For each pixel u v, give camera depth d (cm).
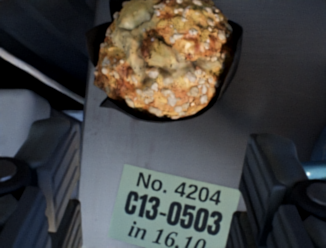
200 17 21.1
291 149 10.6
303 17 28.8
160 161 28.8
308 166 16.8
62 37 62.6
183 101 21.6
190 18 20.9
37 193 8.1
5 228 6.9
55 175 9.1
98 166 29.6
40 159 9.1
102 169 29.5
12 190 8.0
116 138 29.7
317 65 27.9
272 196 9.1
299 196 8.5
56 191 9.5
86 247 28.5
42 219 8.4
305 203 8.3
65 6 53.1
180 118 23.5
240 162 27.7
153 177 28.6
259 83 28.5
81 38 63.0
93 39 24.2
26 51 71.8
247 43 29.2
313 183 9.0
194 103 22.1
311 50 28.2
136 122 29.7
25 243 7.0
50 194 9.1
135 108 22.4
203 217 27.3
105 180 29.2
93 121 30.3
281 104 27.9
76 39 62.8
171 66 21.0
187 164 28.3
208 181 27.8
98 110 30.4
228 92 28.8
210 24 21.2
